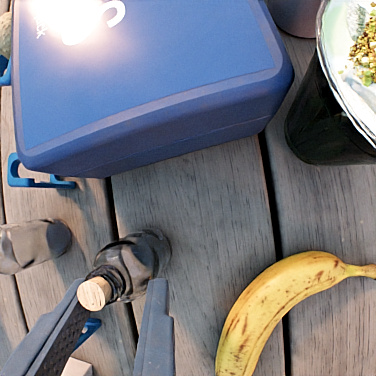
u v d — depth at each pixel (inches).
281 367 7.11
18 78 4.56
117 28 4.24
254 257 7.34
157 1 4.15
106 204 8.09
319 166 7.15
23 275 8.47
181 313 7.60
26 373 2.26
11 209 8.60
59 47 4.42
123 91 4.18
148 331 3.29
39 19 4.54
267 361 7.18
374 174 6.89
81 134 4.28
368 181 6.92
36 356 2.56
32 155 4.43
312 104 4.09
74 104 4.31
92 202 8.08
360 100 2.78
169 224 7.72
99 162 5.55
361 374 6.69
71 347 3.40
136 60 4.16
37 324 3.19
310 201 7.17
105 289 3.91
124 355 7.84
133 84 4.16
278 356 7.13
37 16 4.56
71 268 8.16
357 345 6.78
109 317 7.93
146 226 7.81
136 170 7.90
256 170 7.40
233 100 4.06
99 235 8.02
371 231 6.86
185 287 7.60
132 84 4.16
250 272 7.35
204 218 7.57
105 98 4.22
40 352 2.65
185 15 4.06
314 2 5.40
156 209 7.78
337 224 7.04
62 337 3.17
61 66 4.39
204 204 7.58
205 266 7.54
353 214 6.97
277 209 7.46
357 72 2.69
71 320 3.53
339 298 6.95
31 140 4.43
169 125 4.42
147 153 6.02
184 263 7.63
